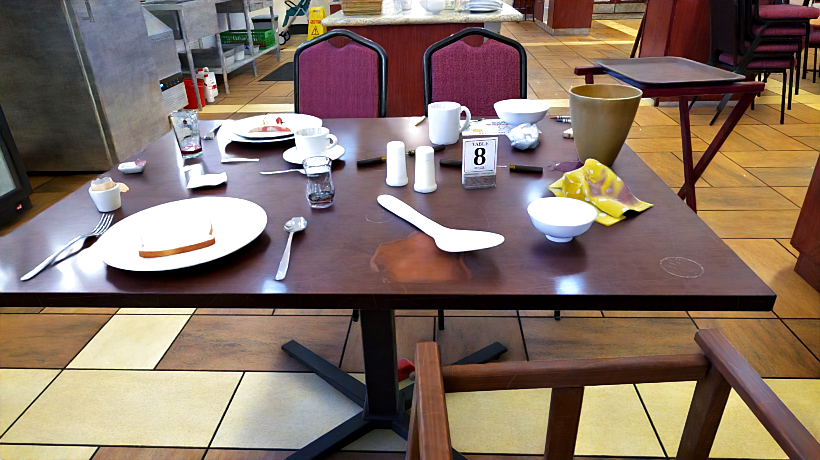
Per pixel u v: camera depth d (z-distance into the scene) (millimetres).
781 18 3676
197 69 5510
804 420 1478
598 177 1033
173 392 1647
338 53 2039
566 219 899
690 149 2088
